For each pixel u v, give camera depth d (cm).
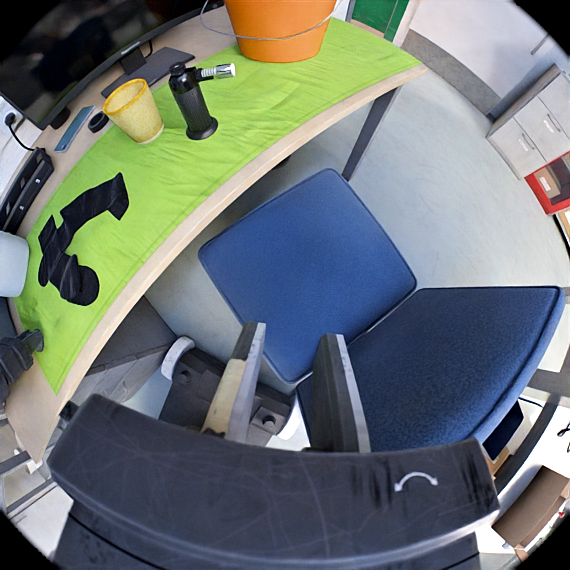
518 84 72.9
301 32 26.0
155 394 98.9
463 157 115.9
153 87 34.2
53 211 31.0
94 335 29.5
